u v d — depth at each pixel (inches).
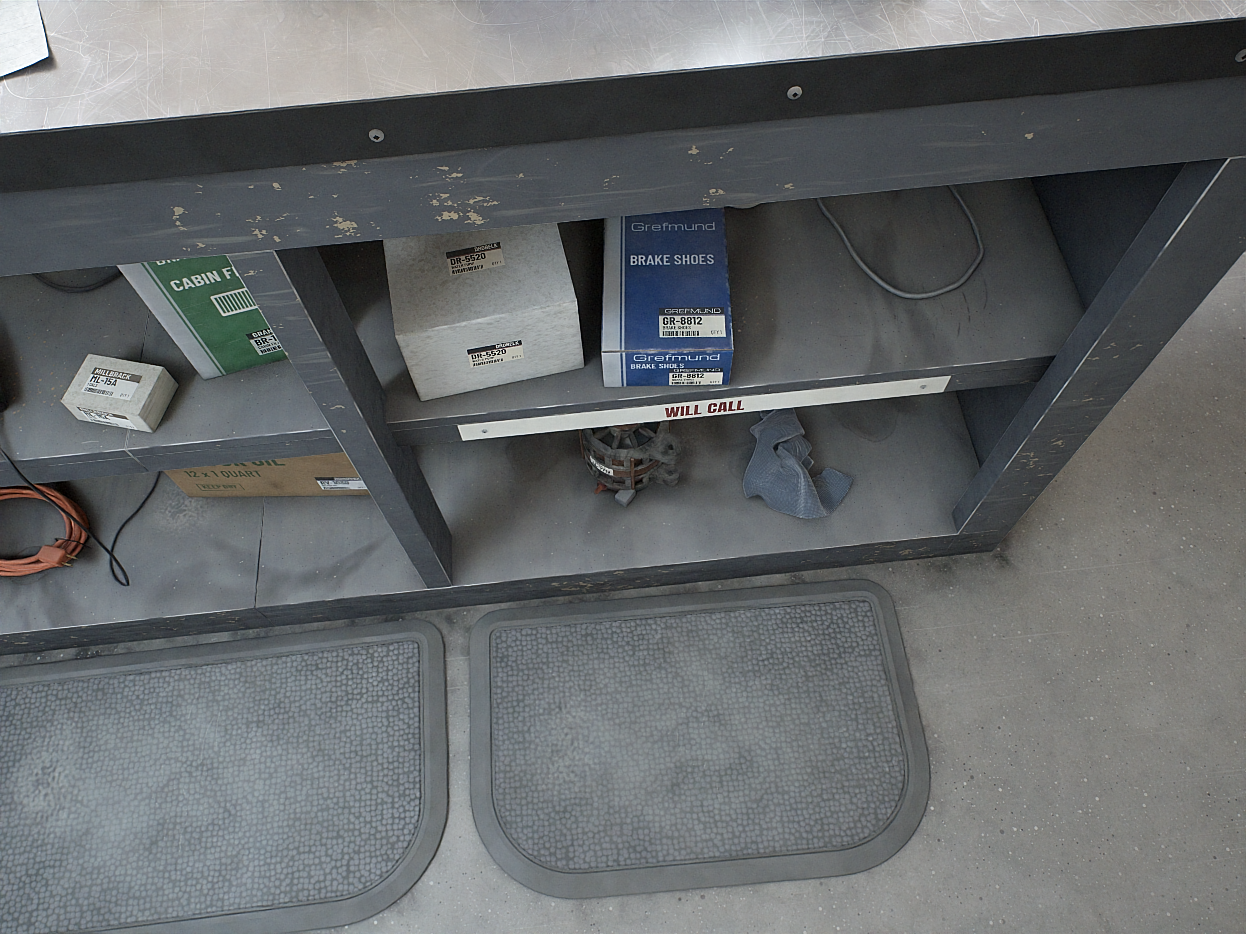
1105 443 63.61
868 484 58.52
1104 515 61.12
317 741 55.33
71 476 44.19
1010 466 49.01
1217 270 35.45
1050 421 44.98
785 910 50.74
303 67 25.25
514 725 55.43
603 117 25.81
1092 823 52.34
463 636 58.55
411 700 56.31
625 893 51.18
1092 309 39.14
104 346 45.27
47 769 55.03
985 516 54.73
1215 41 25.61
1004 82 26.13
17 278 47.45
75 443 42.73
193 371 44.42
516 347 41.21
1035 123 27.92
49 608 56.25
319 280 34.27
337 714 56.05
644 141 27.02
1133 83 26.63
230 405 43.45
